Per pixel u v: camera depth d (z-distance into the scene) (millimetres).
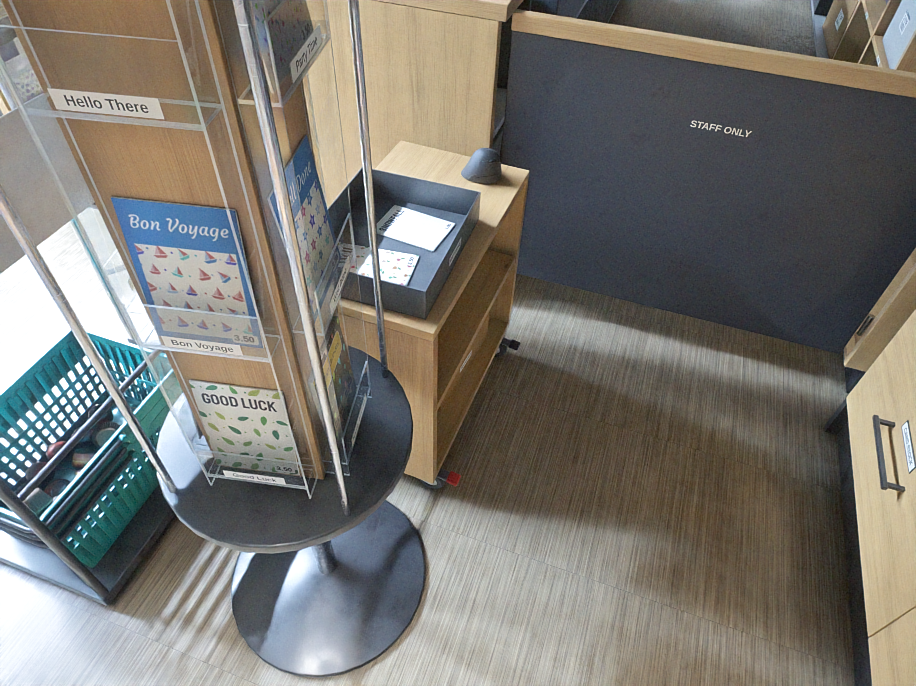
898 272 1690
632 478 1649
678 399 1834
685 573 1479
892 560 1212
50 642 1335
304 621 1351
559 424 1760
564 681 1313
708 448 1720
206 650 1333
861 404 1532
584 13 2624
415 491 1604
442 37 1516
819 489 1643
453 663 1330
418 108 1671
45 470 1101
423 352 1173
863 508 1380
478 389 1837
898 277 1683
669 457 1697
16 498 1051
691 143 1511
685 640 1376
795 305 1722
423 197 1367
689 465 1682
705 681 1321
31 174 937
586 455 1693
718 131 1470
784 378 1901
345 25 1578
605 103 1514
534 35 1460
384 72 1631
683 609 1422
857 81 1302
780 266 1656
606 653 1353
